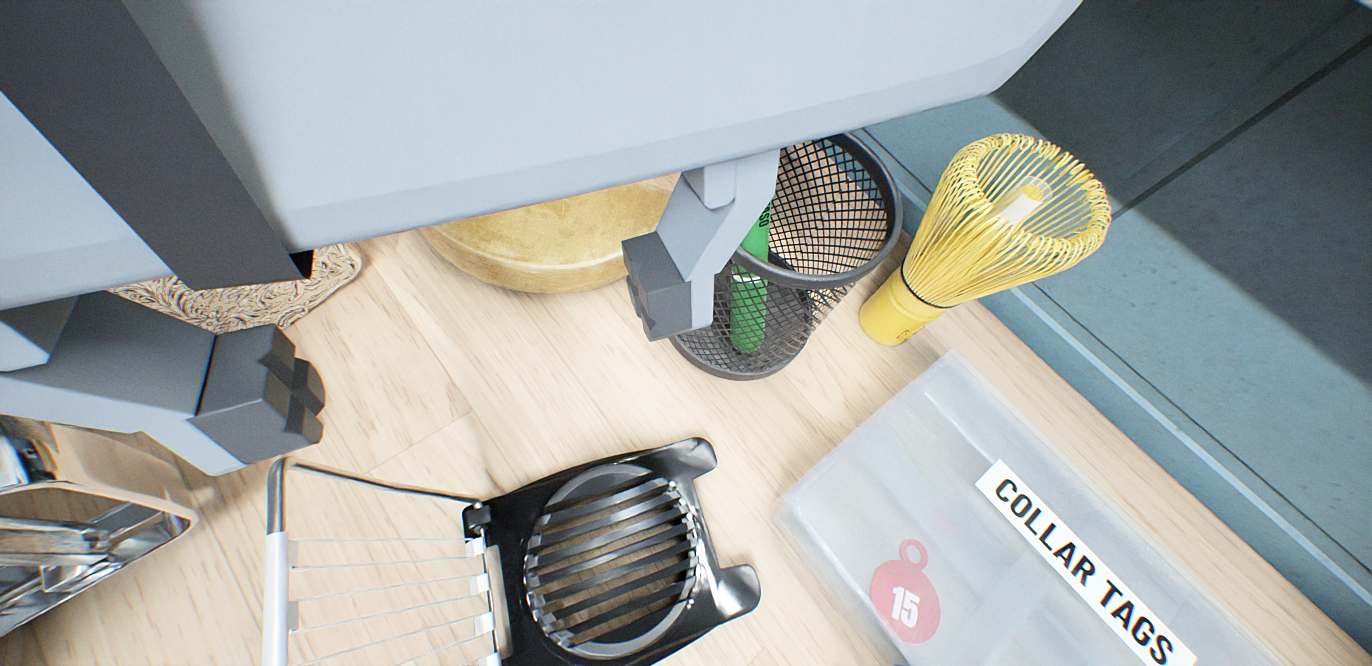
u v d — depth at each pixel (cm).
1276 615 27.3
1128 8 22.4
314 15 5.3
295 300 23.9
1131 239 26.1
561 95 6.5
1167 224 24.8
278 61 5.4
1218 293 24.8
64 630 19.3
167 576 20.3
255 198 6.2
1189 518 28.7
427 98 6.0
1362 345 22.4
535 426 24.6
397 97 6.0
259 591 20.5
